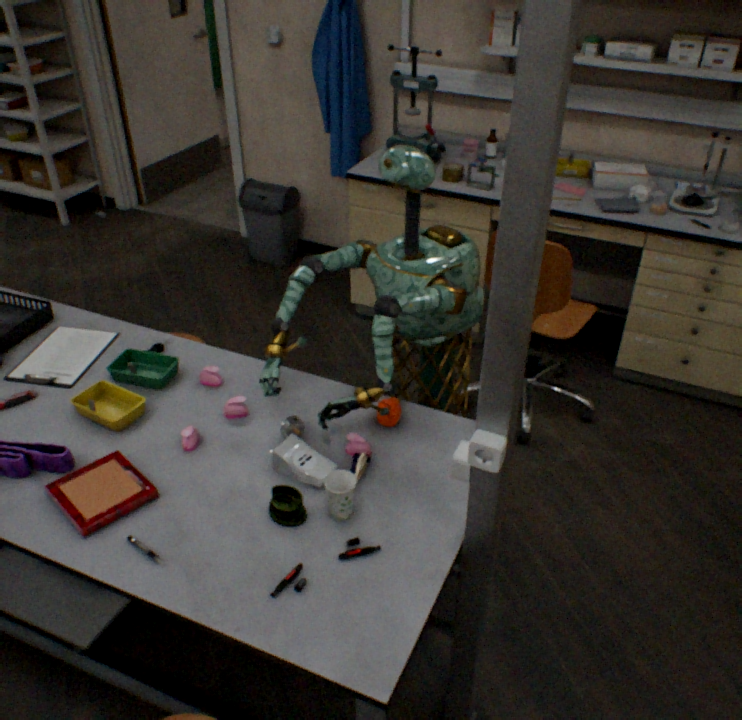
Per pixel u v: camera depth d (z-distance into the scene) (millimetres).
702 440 3310
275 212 4376
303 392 2250
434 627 2495
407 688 2314
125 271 4531
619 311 4114
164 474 1949
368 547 1735
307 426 2117
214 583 1665
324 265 2144
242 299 4277
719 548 2799
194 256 4712
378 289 2194
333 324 4068
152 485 1873
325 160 4392
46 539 1764
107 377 2299
